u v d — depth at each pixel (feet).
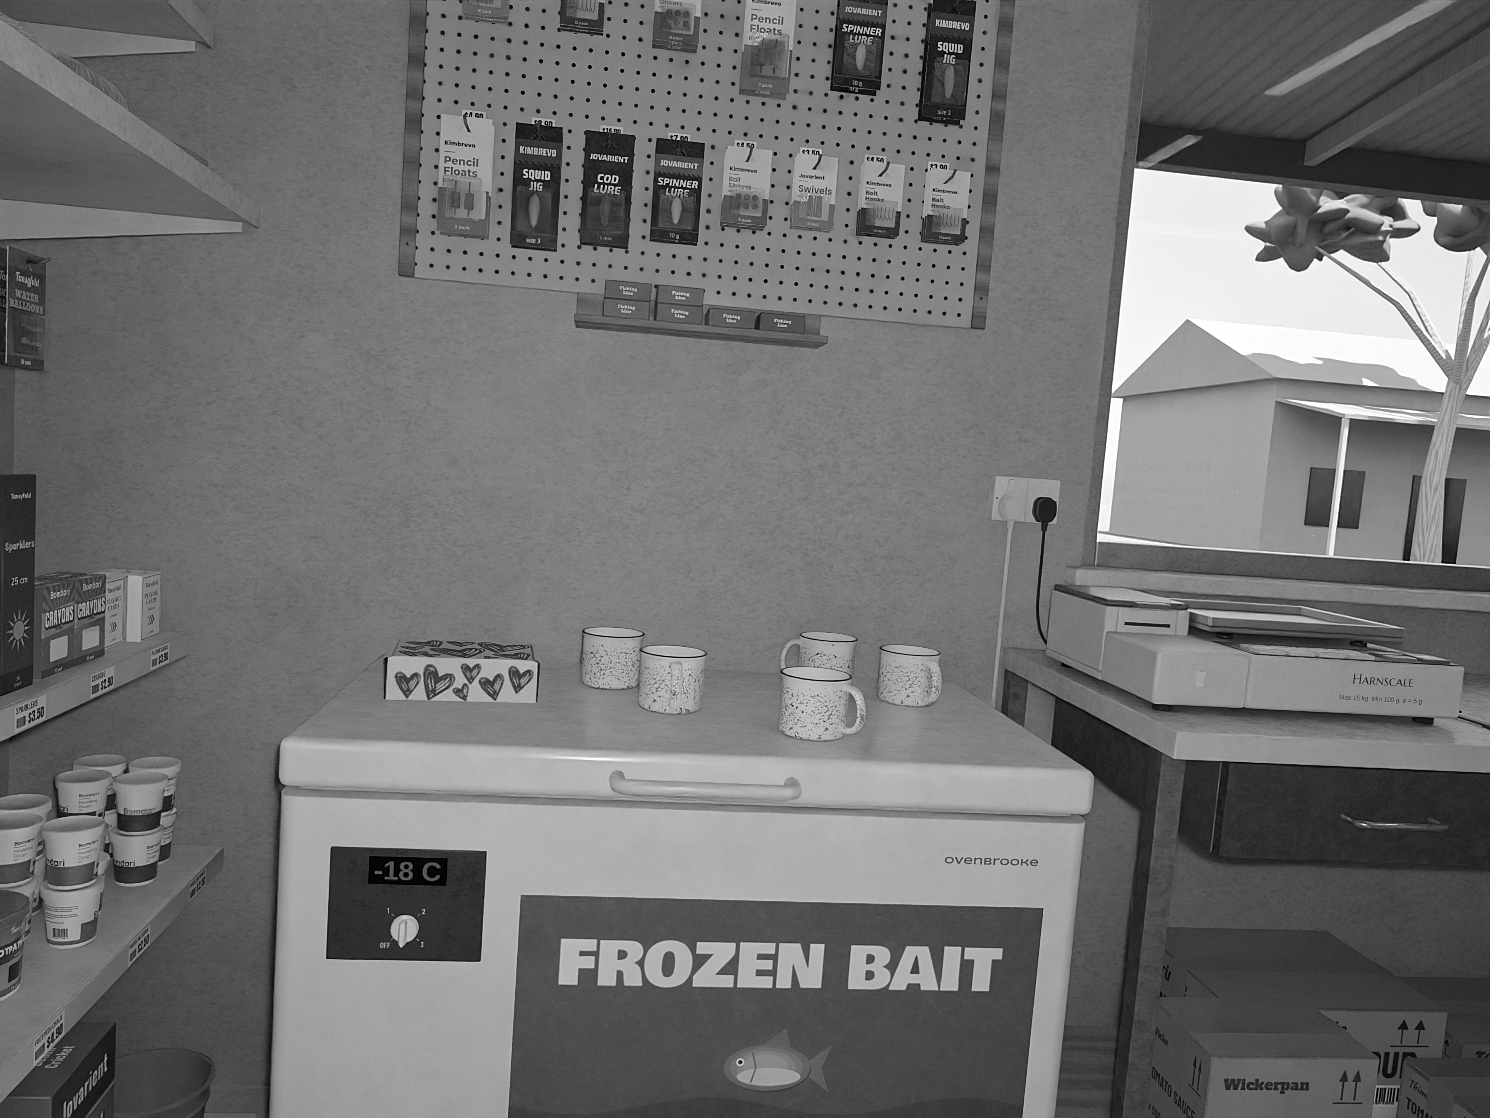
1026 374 6.170
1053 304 6.149
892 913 4.259
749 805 4.236
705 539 6.049
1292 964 6.108
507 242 5.725
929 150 5.934
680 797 4.111
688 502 6.018
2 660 3.813
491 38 5.620
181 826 5.870
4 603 3.802
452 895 4.044
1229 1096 4.895
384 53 5.616
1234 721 4.657
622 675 5.138
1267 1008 5.373
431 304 5.761
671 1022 4.197
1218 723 4.590
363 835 3.995
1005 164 6.042
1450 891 6.798
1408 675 4.817
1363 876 6.718
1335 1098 4.959
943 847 4.259
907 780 4.202
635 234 5.797
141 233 5.064
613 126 5.727
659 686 4.716
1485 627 6.652
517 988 4.114
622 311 5.587
